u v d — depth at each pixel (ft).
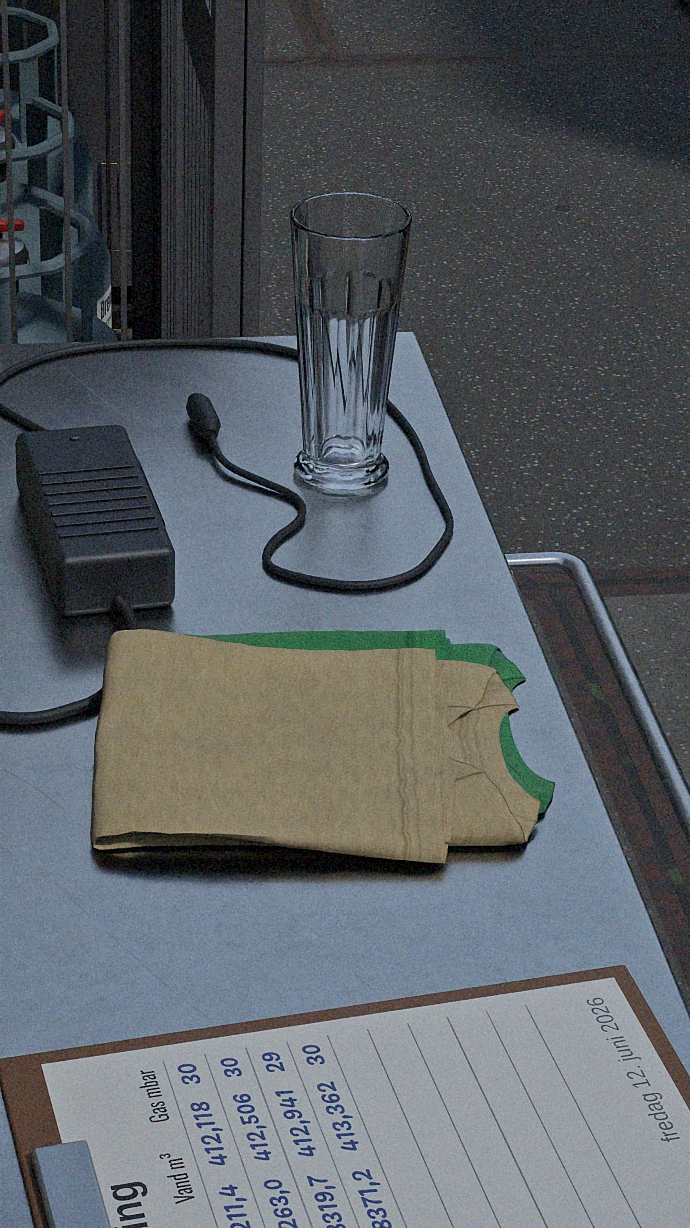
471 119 15.774
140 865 4.425
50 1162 3.750
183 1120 3.867
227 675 4.813
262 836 4.424
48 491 5.245
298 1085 3.941
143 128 12.153
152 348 6.163
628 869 4.462
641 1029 4.079
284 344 6.206
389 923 4.311
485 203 14.639
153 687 4.737
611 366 12.882
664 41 17.136
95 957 4.210
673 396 12.618
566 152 15.356
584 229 14.364
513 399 12.532
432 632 4.983
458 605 5.196
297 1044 4.022
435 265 13.874
